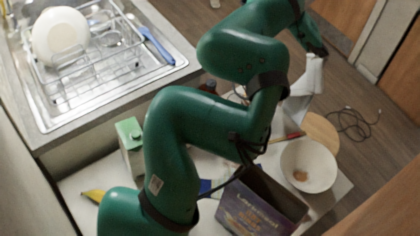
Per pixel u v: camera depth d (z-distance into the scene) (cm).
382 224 29.1
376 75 236.4
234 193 74.5
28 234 34.6
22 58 100.2
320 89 96.1
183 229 49.3
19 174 50.2
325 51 89.7
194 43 245.0
